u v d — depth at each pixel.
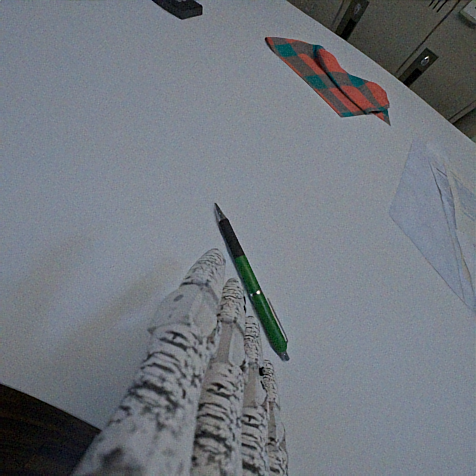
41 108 0.148
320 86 0.296
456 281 0.231
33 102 0.148
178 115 0.187
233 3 0.350
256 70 0.261
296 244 0.173
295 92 0.265
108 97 0.172
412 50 0.528
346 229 0.196
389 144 0.297
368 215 0.214
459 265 0.244
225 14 0.319
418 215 0.249
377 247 0.202
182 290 0.055
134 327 0.118
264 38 0.319
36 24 0.179
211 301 0.059
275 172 0.195
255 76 0.253
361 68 0.417
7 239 0.110
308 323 0.151
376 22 0.515
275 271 0.159
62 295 0.110
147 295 0.127
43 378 0.093
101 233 0.131
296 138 0.224
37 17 0.183
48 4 0.194
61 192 0.131
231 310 0.073
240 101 0.221
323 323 0.155
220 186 0.172
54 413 0.547
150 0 0.262
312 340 0.147
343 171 0.228
